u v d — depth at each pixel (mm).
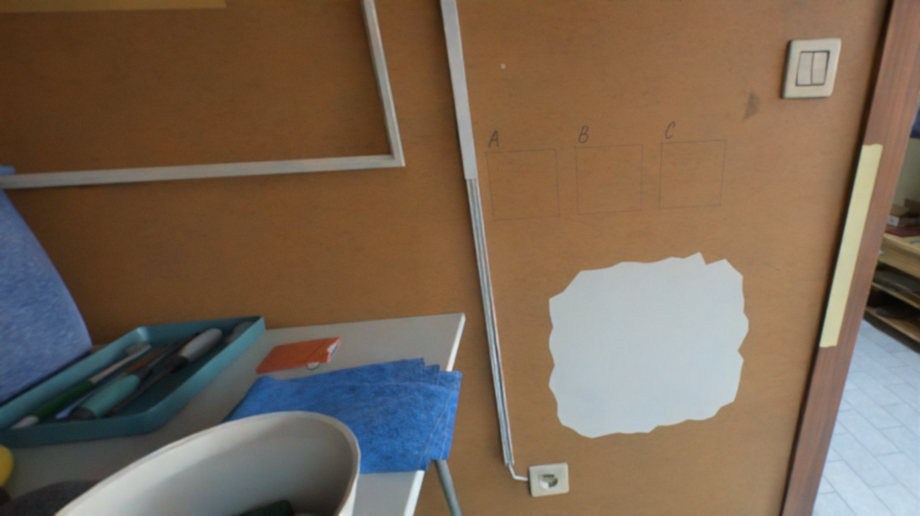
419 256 687
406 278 698
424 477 864
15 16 515
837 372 869
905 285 1905
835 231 757
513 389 807
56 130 564
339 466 333
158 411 461
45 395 508
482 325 747
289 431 348
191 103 570
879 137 687
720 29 610
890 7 617
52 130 563
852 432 1380
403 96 596
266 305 688
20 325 508
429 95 599
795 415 917
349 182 631
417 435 414
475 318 740
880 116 674
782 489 1004
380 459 391
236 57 556
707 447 924
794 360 859
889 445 1323
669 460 925
